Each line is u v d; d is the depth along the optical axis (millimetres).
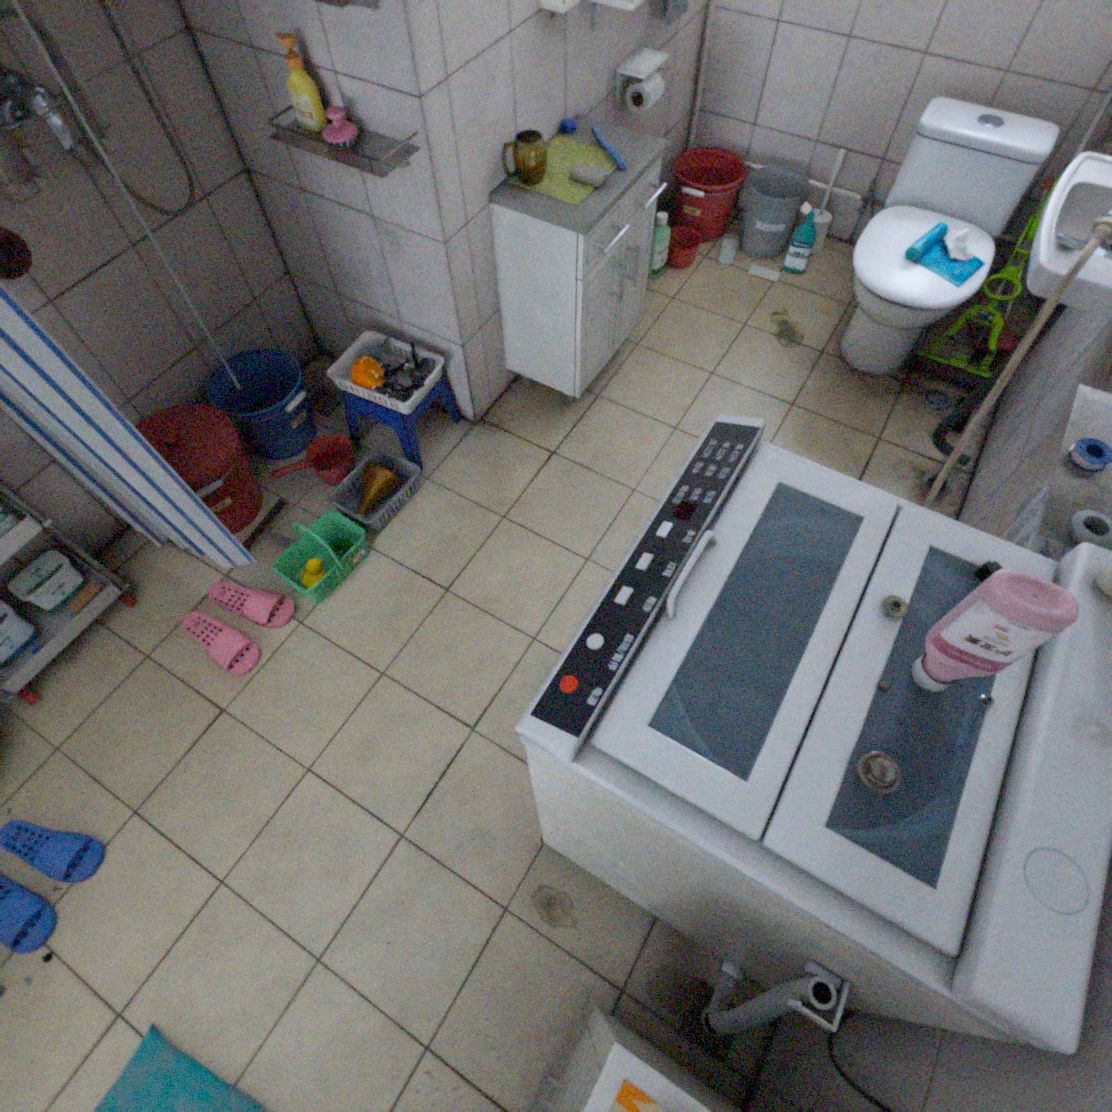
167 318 1870
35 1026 1406
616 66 2013
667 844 761
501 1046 1372
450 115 1491
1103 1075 575
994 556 817
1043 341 2092
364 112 1500
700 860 731
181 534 1712
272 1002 1419
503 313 2061
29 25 1242
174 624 1887
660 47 2203
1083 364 1595
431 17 1322
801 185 2548
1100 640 723
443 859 1557
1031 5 1940
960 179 2076
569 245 1727
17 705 1772
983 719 715
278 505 2084
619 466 2148
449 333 1952
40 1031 1401
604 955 1452
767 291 2577
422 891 1523
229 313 2038
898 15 2112
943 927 615
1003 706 720
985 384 1805
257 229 1992
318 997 1422
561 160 1803
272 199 1918
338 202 1778
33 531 1561
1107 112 2025
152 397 1939
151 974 1451
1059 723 678
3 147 1387
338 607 1904
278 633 1866
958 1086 748
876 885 634
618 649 747
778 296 2559
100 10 1425
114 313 1736
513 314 2040
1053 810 635
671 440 2199
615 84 2056
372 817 1608
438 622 1874
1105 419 1063
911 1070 849
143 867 1561
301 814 1615
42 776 1675
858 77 2289
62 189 1512
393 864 1554
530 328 2047
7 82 1317
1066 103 2058
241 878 1545
